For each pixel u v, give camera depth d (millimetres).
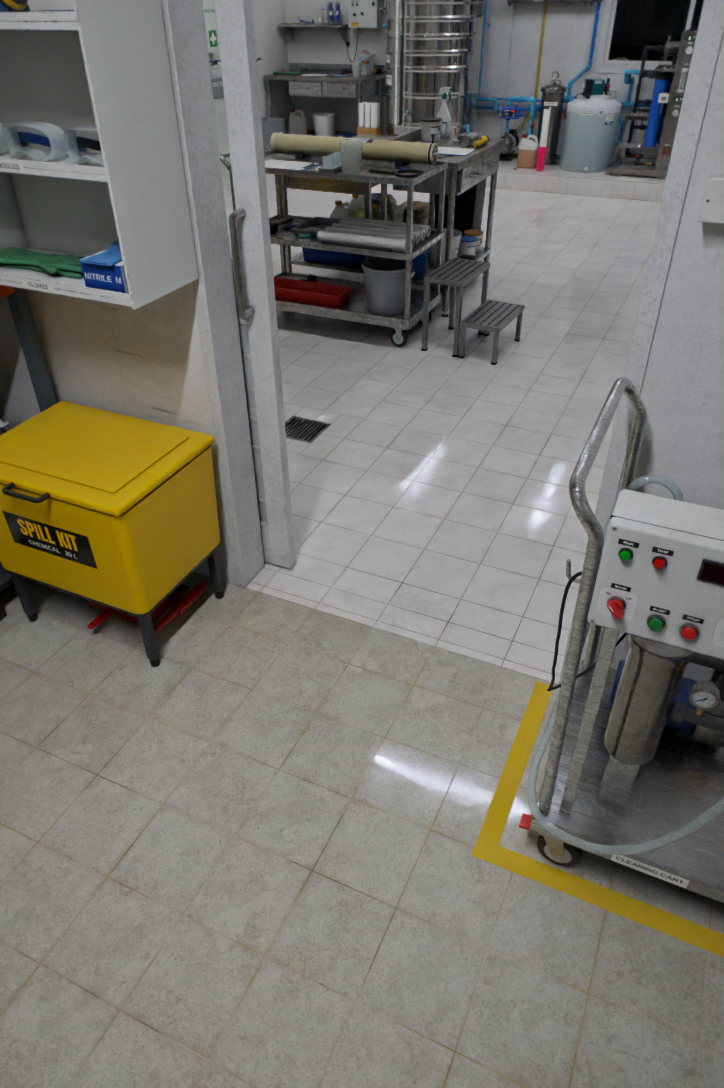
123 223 1615
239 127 1788
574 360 4009
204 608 2427
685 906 1627
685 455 1624
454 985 1502
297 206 6921
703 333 1475
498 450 3238
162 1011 1469
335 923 1605
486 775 1902
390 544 2697
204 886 1673
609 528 1149
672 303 1469
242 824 1798
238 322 2111
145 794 1867
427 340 4112
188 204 1797
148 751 1972
